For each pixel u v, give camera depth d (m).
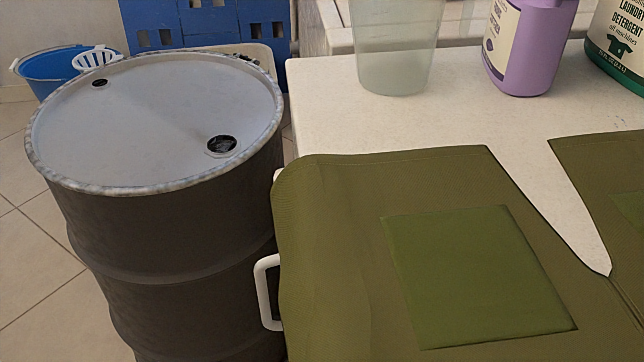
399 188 0.502
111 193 0.774
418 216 0.471
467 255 0.434
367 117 0.603
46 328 1.432
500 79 0.628
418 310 0.395
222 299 1.017
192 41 2.185
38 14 2.087
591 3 0.851
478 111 0.610
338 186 0.497
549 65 0.599
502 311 0.393
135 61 1.096
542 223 0.466
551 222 0.472
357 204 0.482
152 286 0.946
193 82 1.051
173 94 1.016
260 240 0.990
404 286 0.412
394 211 0.478
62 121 0.949
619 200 0.486
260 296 0.815
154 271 0.915
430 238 0.448
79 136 0.913
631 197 0.487
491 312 0.393
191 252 0.899
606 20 0.652
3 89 2.275
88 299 1.506
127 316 1.061
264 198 0.953
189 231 0.864
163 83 1.049
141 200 0.796
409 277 0.419
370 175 0.516
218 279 0.974
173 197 0.806
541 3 0.553
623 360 0.363
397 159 0.534
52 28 2.134
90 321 1.449
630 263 0.430
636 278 0.418
